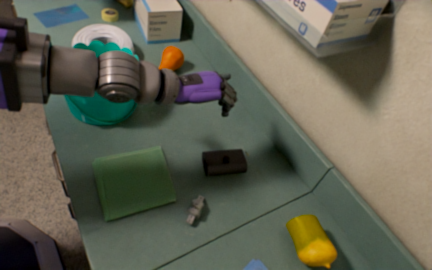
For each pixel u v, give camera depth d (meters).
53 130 0.726
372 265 0.652
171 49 0.916
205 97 0.549
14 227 1.143
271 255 0.631
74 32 0.984
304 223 0.622
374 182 0.616
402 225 0.586
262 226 0.669
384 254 0.618
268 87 0.820
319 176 0.716
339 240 0.684
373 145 0.595
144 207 0.632
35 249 1.107
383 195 0.605
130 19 1.095
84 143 0.719
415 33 0.478
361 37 0.529
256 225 0.668
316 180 0.728
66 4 1.079
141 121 0.796
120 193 0.646
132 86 0.478
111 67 0.467
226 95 0.569
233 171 0.723
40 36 0.445
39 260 1.087
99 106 0.706
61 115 0.759
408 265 0.577
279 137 0.804
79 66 0.446
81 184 0.651
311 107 0.707
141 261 0.575
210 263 0.597
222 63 0.952
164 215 0.642
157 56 0.988
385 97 0.549
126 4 1.139
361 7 0.464
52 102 0.780
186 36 1.095
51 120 0.744
